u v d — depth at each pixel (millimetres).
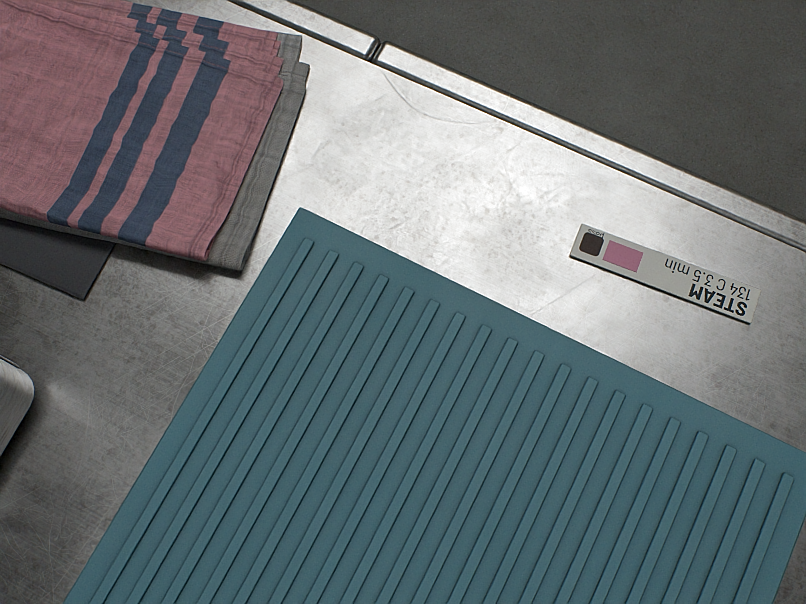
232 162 482
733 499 434
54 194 471
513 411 445
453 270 473
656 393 449
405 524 431
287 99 499
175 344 461
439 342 458
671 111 1510
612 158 492
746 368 456
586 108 1513
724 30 1557
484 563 425
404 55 512
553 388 448
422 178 489
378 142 495
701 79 1528
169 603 418
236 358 453
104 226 462
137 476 441
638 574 422
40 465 443
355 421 446
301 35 516
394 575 422
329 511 431
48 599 424
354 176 489
